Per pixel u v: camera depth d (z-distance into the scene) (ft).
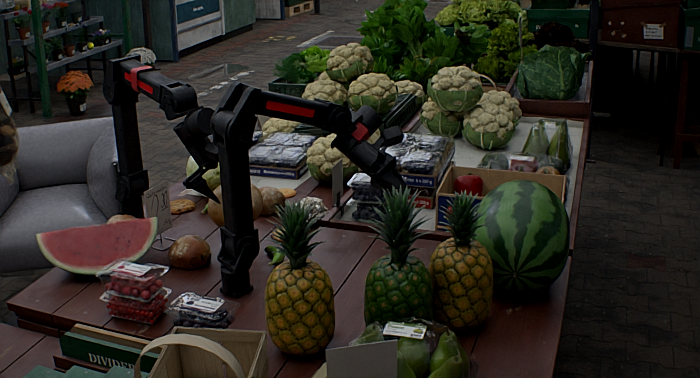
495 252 4.583
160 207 6.070
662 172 15.246
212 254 5.975
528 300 4.772
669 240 12.164
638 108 19.974
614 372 8.786
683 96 15.018
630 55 23.741
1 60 26.290
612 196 14.076
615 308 10.214
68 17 27.824
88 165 10.314
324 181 7.270
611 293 10.618
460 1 17.702
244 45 29.441
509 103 8.087
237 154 5.002
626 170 15.398
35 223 9.644
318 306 4.088
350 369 3.401
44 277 5.624
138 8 26.614
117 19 27.088
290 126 8.801
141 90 5.850
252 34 31.805
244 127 4.912
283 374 4.107
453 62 11.786
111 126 10.896
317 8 36.668
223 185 5.139
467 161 7.472
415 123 8.409
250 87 4.911
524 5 18.967
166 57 26.938
